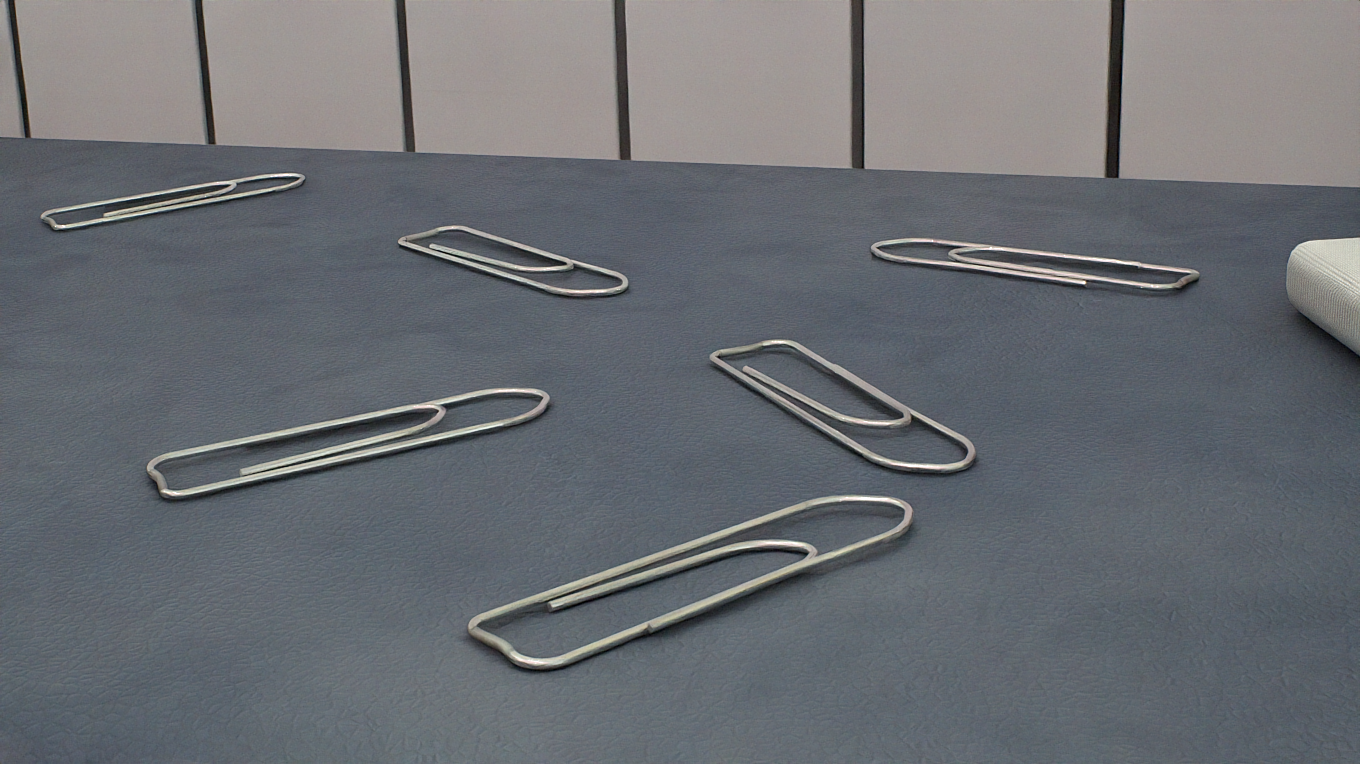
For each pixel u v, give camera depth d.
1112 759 0.237
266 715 0.257
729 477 0.330
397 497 0.328
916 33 0.605
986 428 0.348
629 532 0.310
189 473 0.342
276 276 0.465
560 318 0.423
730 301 0.430
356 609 0.286
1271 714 0.246
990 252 0.454
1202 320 0.403
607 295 0.437
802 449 0.341
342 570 0.300
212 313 0.437
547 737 0.248
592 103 0.648
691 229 0.492
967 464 0.328
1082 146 0.597
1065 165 0.601
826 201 0.514
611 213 0.511
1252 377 0.368
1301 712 0.246
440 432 0.357
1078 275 0.430
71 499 0.333
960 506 0.314
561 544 0.306
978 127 0.607
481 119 0.664
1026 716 0.248
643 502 0.321
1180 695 0.252
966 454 0.336
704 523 0.312
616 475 0.333
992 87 0.602
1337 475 0.320
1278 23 0.568
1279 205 0.491
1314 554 0.291
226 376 0.394
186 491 0.330
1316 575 0.284
